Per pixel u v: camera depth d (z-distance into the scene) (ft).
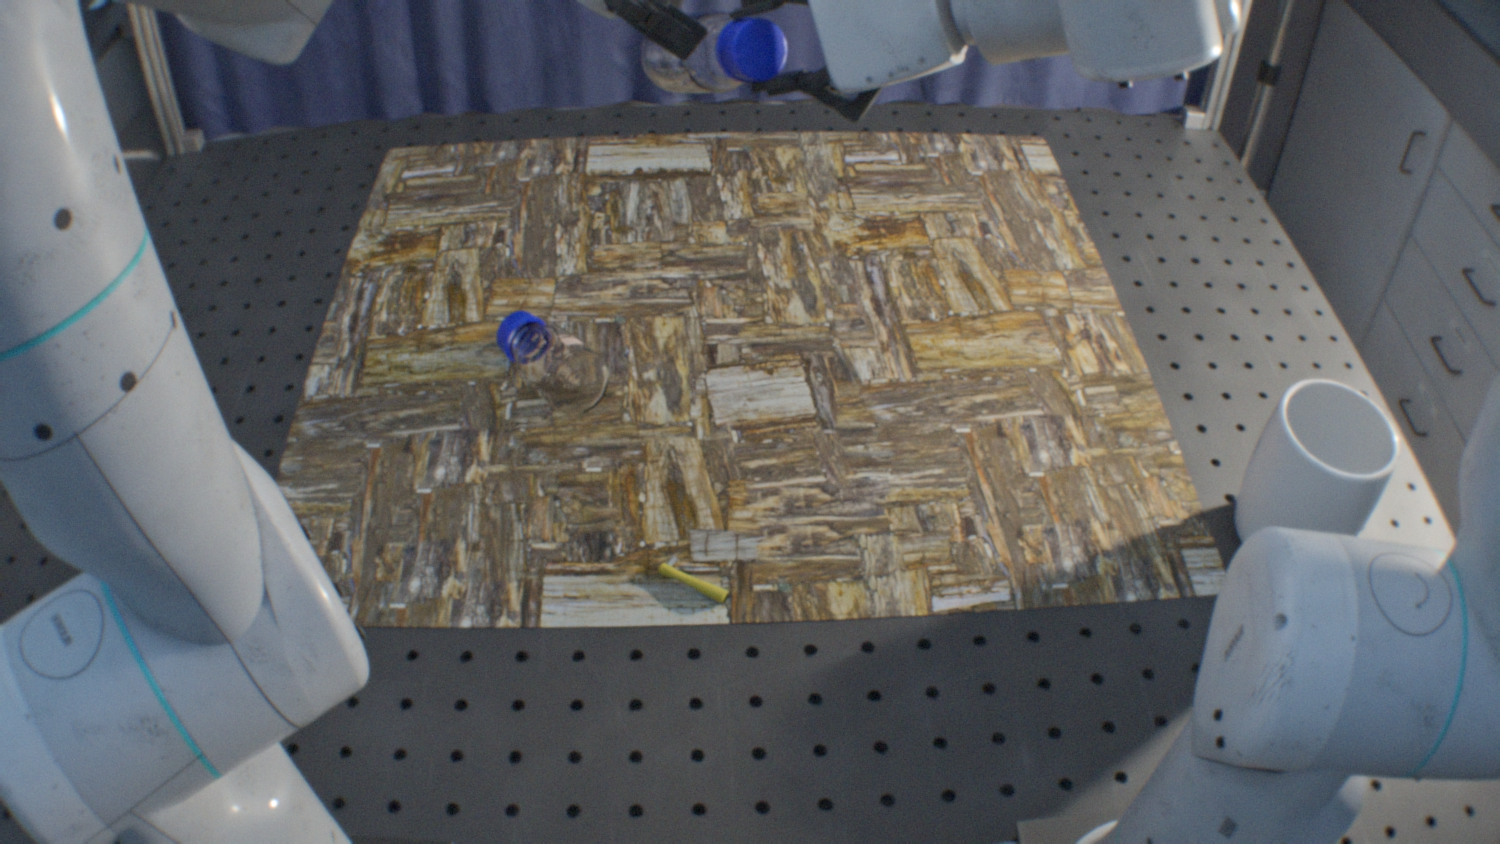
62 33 0.965
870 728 2.998
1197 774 1.826
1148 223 4.698
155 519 1.260
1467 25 5.588
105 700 1.327
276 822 1.716
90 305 1.090
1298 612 1.469
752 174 4.809
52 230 1.013
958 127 5.170
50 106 0.965
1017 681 3.108
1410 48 6.157
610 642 3.166
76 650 1.335
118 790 1.342
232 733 1.456
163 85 4.684
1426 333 6.415
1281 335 4.216
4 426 1.089
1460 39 5.559
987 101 5.314
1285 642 1.465
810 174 4.823
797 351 4.027
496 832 2.732
